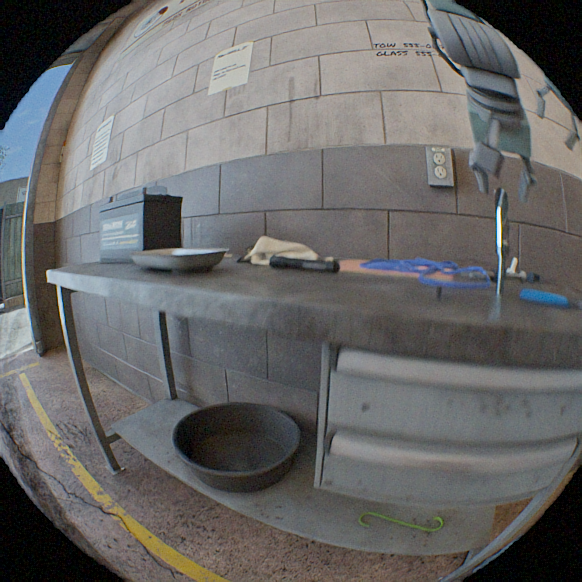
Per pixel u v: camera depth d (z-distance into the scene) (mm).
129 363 1595
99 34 1143
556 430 214
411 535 524
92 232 1615
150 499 836
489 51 101
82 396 854
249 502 718
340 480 379
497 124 176
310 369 1019
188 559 560
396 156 771
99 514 624
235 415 1087
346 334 302
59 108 1613
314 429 1056
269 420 1061
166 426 1077
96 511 633
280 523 634
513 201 629
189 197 1146
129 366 1604
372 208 836
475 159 189
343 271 575
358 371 316
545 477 210
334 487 388
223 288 397
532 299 313
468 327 244
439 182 692
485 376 252
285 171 939
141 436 976
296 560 624
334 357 324
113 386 1716
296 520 648
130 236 795
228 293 365
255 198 1006
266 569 573
